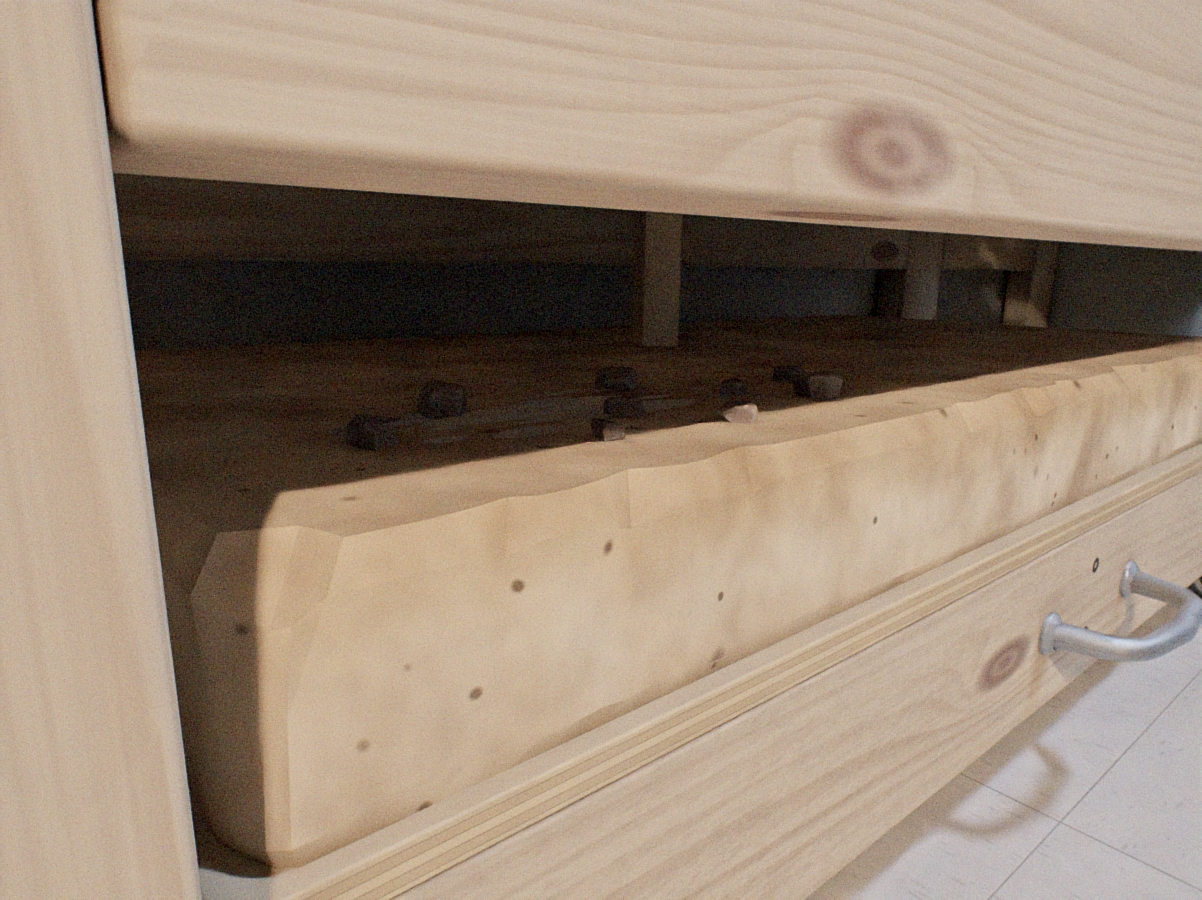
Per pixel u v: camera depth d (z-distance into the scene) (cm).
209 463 20.9
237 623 14.9
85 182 8.0
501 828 17.8
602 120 12.1
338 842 15.8
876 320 81.9
